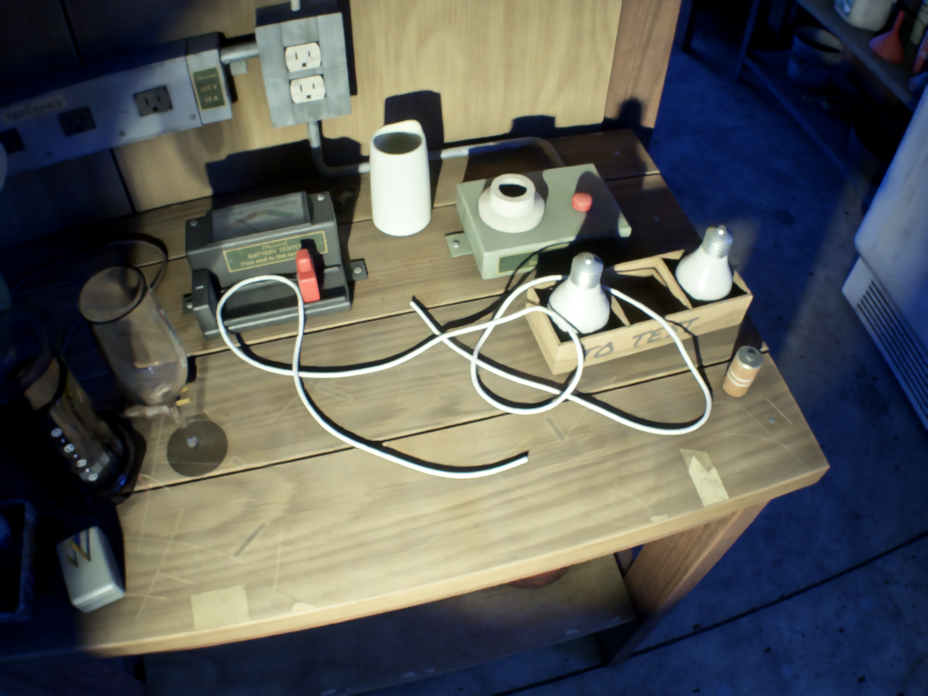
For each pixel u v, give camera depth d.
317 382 0.673
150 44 0.648
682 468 0.630
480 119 0.852
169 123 0.688
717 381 0.686
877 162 2.003
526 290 0.747
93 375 0.669
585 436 0.648
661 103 2.443
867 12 1.902
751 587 1.440
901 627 1.368
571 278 0.643
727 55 2.687
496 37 0.764
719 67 2.624
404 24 0.721
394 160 0.708
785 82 2.384
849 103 2.273
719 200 2.148
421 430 0.648
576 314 0.653
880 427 1.680
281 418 0.649
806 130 2.251
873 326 1.769
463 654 1.057
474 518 0.599
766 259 2.008
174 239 0.780
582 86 0.849
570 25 0.774
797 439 0.649
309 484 0.612
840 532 1.512
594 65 0.828
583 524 0.598
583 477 0.624
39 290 0.734
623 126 0.939
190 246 0.671
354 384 0.673
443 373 0.684
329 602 0.551
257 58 0.703
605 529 0.595
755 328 0.727
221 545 0.574
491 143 0.859
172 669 1.013
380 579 0.565
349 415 0.654
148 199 0.800
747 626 1.388
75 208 0.772
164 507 0.591
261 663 1.032
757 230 2.078
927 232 1.444
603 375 0.687
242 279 0.716
